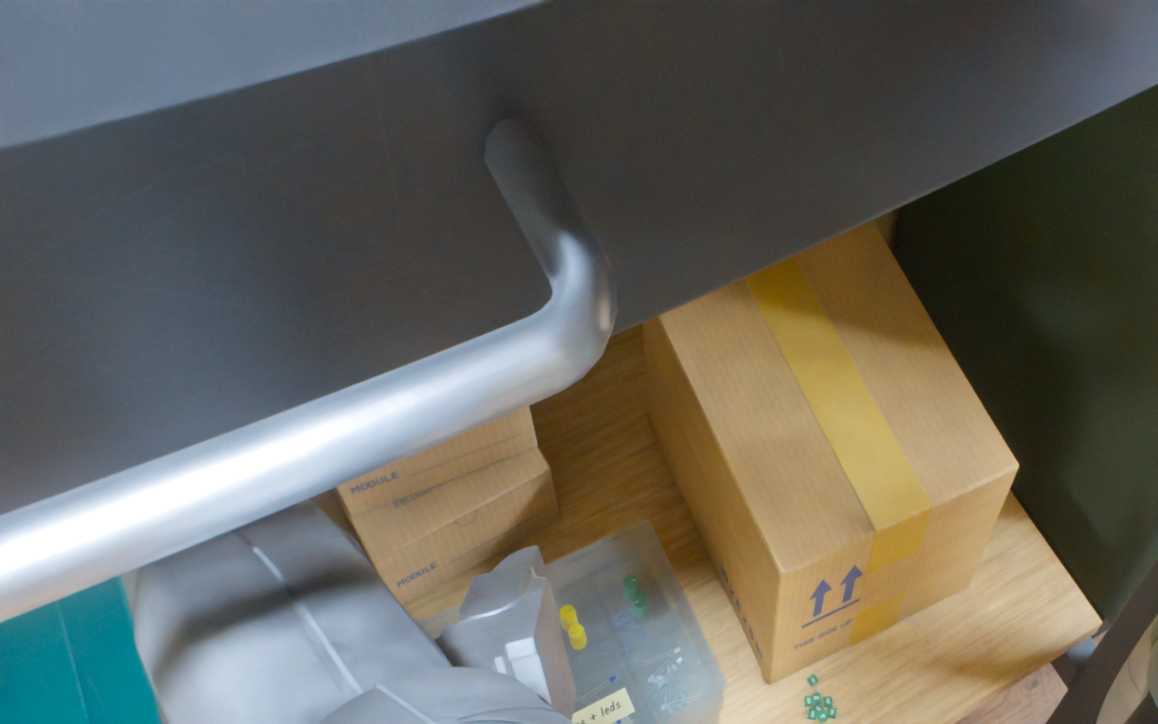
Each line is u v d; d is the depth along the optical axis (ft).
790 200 0.614
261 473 0.393
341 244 0.476
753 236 0.618
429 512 2.540
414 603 2.662
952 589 2.775
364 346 0.522
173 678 0.541
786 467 2.332
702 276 0.618
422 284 0.514
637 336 3.097
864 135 0.611
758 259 0.635
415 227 0.490
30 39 0.254
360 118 0.441
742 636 2.706
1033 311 3.112
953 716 2.665
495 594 0.751
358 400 0.405
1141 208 2.600
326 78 0.423
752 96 0.544
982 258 3.242
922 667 2.715
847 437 2.381
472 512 2.562
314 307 0.492
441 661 0.550
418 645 0.551
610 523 2.816
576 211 0.462
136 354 0.464
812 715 2.618
